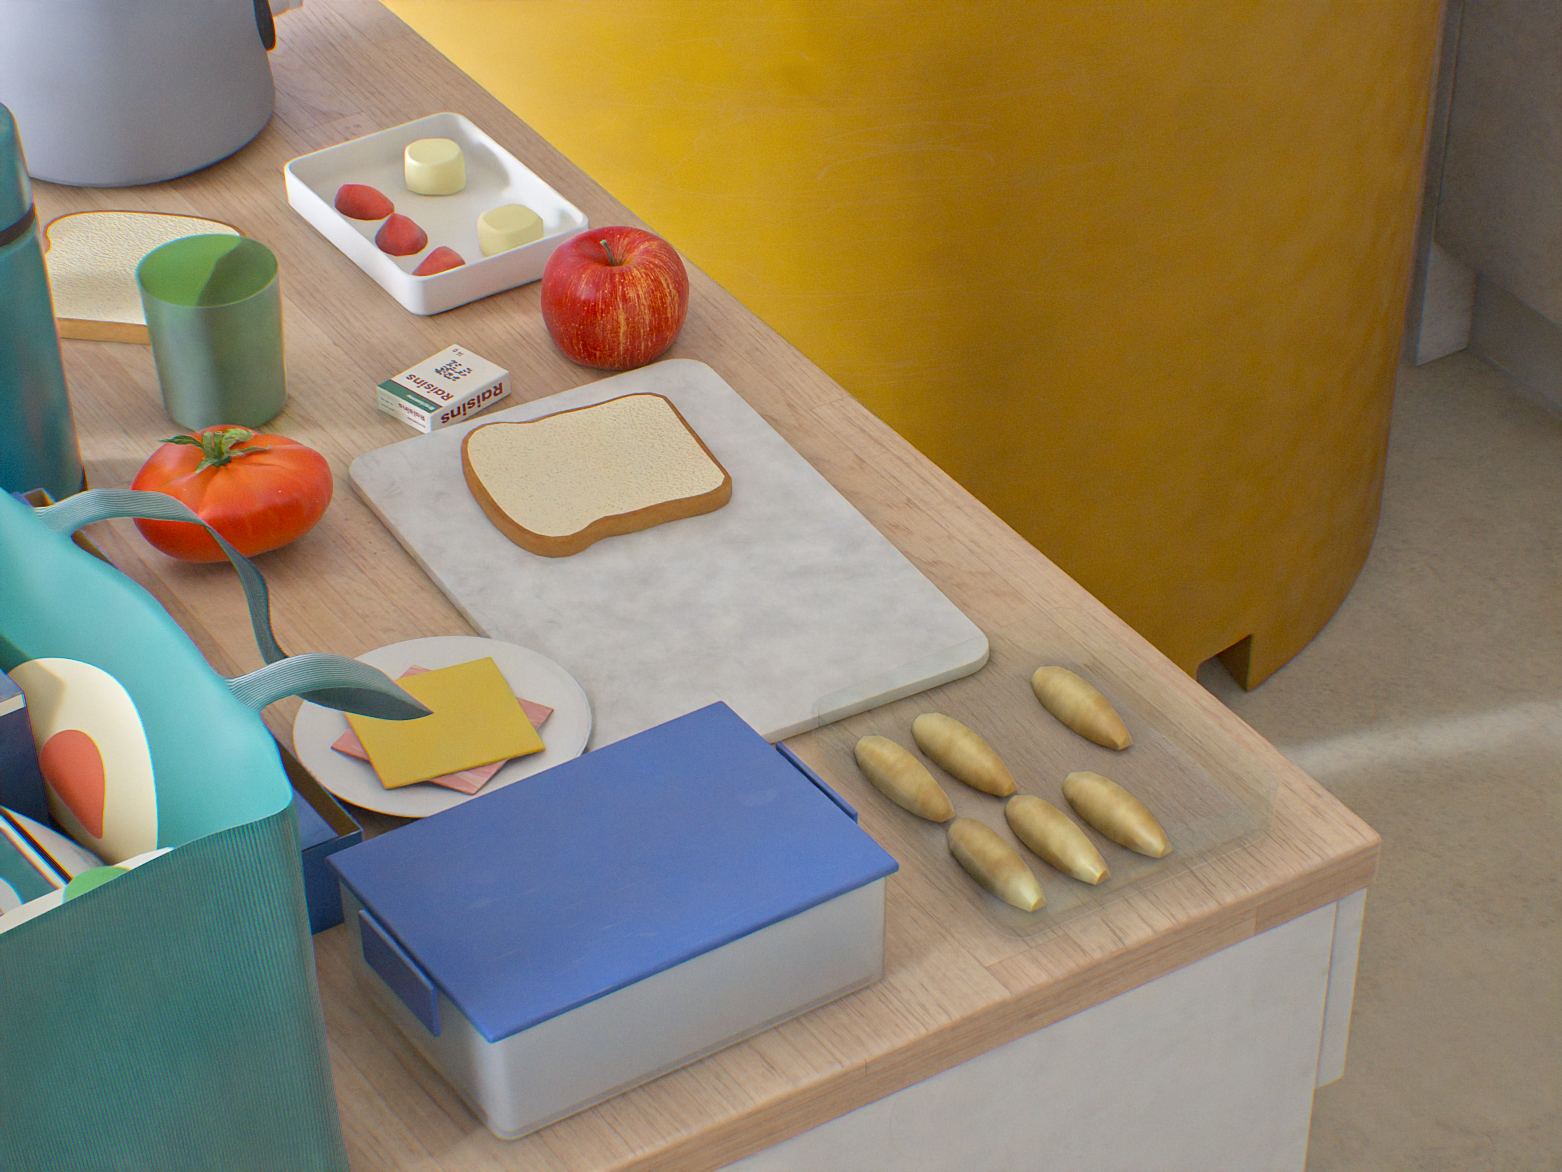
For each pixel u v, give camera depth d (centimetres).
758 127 266.9
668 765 174.4
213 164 227.6
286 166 222.1
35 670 165.2
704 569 196.2
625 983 164.1
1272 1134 193.3
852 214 272.0
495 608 194.0
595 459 201.4
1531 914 302.3
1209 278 286.9
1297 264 293.4
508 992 163.4
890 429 206.7
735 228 272.9
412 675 188.9
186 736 158.0
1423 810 311.7
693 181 270.5
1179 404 293.7
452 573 196.2
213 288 216.0
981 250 275.8
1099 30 266.2
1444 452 348.7
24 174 187.7
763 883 168.4
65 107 220.6
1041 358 284.2
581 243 209.8
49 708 164.9
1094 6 264.6
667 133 268.0
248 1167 157.9
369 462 203.5
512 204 219.1
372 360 212.1
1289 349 299.0
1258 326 294.1
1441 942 300.0
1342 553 326.0
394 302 216.4
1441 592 333.2
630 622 193.0
